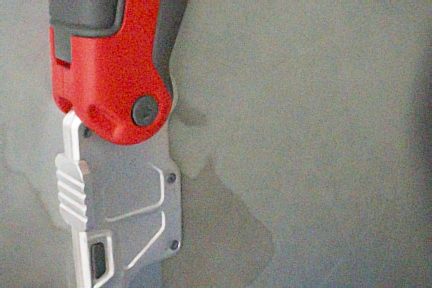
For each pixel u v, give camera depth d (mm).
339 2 235
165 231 228
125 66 198
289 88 237
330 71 239
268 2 230
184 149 233
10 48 215
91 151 207
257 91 234
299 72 236
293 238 247
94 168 209
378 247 254
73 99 199
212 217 239
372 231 253
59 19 197
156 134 218
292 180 243
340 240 251
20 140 221
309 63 237
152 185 222
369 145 247
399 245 256
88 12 190
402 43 243
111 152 211
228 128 235
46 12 216
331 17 235
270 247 245
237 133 236
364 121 245
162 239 228
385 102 245
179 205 228
